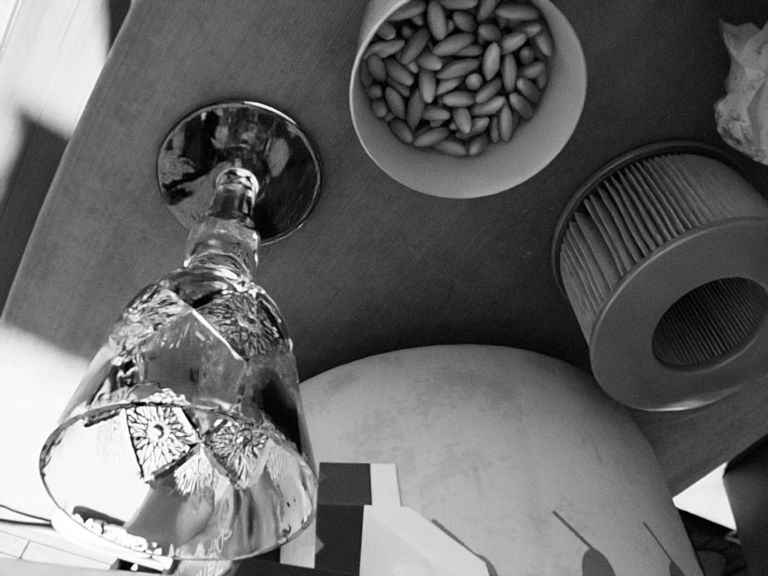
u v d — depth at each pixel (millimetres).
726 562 1453
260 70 244
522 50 209
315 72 246
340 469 119
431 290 321
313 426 292
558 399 293
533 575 220
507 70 214
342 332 335
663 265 234
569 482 256
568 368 324
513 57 212
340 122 261
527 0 207
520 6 199
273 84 248
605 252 268
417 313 330
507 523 236
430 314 331
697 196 244
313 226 292
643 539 248
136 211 280
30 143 823
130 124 253
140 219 283
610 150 277
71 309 312
